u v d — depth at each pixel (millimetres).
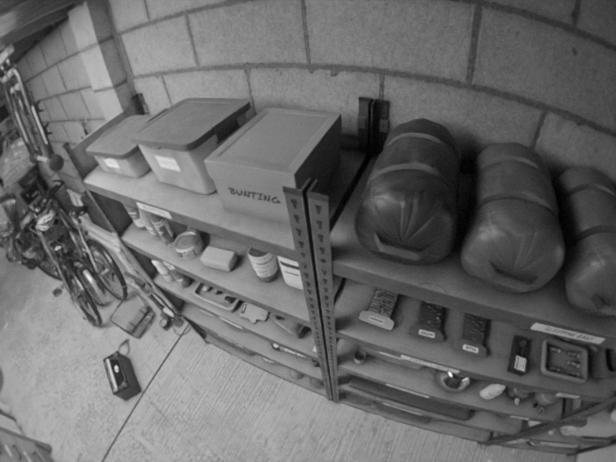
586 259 414
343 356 1182
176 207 793
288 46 757
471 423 1207
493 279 470
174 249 1172
